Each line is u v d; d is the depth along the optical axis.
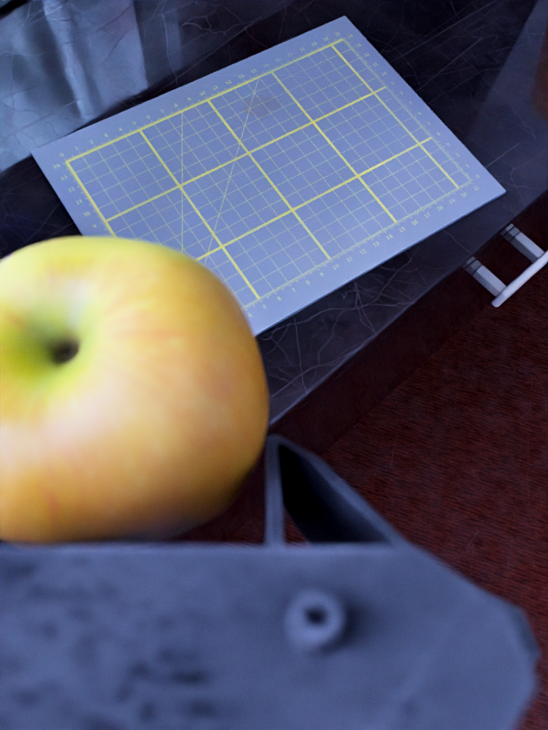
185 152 0.348
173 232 0.327
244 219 0.334
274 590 0.053
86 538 0.096
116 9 0.392
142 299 0.097
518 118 0.378
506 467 1.027
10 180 0.337
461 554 0.967
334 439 0.756
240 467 0.103
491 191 0.352
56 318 0.104
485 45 0.401
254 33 0.392
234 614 0.051
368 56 0.387
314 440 0.542
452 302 0.468
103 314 0.099
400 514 0.985
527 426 1.057
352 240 0.333
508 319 1.136
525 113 0.380
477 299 0.649
